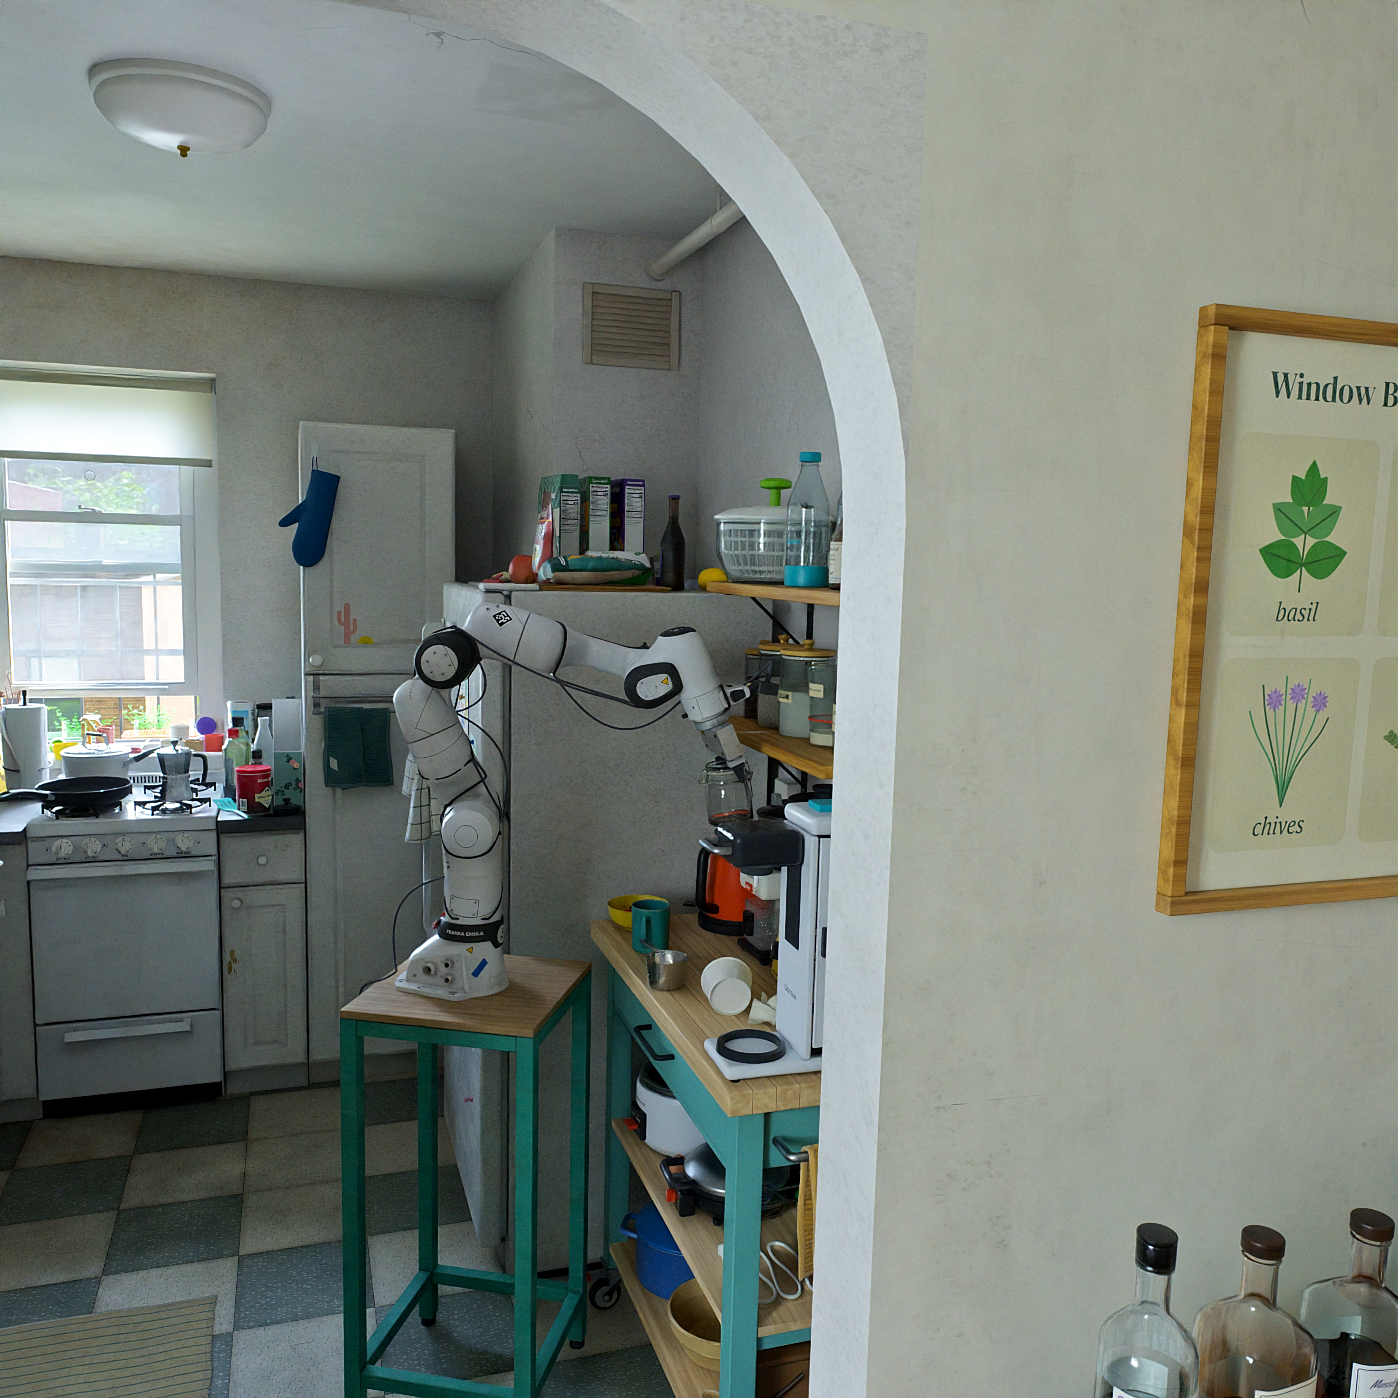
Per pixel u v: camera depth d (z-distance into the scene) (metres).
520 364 3.835
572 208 3.128
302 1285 2.858
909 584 1.005
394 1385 2.347
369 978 3.865
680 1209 2.297
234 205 3.180
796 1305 2.058
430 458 3.724
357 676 3.740
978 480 1.014
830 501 2.667
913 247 0.969
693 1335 2.307
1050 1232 1.138
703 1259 2.184
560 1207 2.879
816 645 2.750
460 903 2.347
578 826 2.775
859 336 1.001
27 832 3.467
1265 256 1.077
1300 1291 1.252
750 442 3.123
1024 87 0.982
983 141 0.976
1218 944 1.159
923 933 1.052
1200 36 1.028
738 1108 1.883
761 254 3.030
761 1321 2.012
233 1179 3.326
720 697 2.346
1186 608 1.080
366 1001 2.318
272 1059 3.799
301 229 3.405
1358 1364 1.073
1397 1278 1.296
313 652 3.685
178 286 3.989
